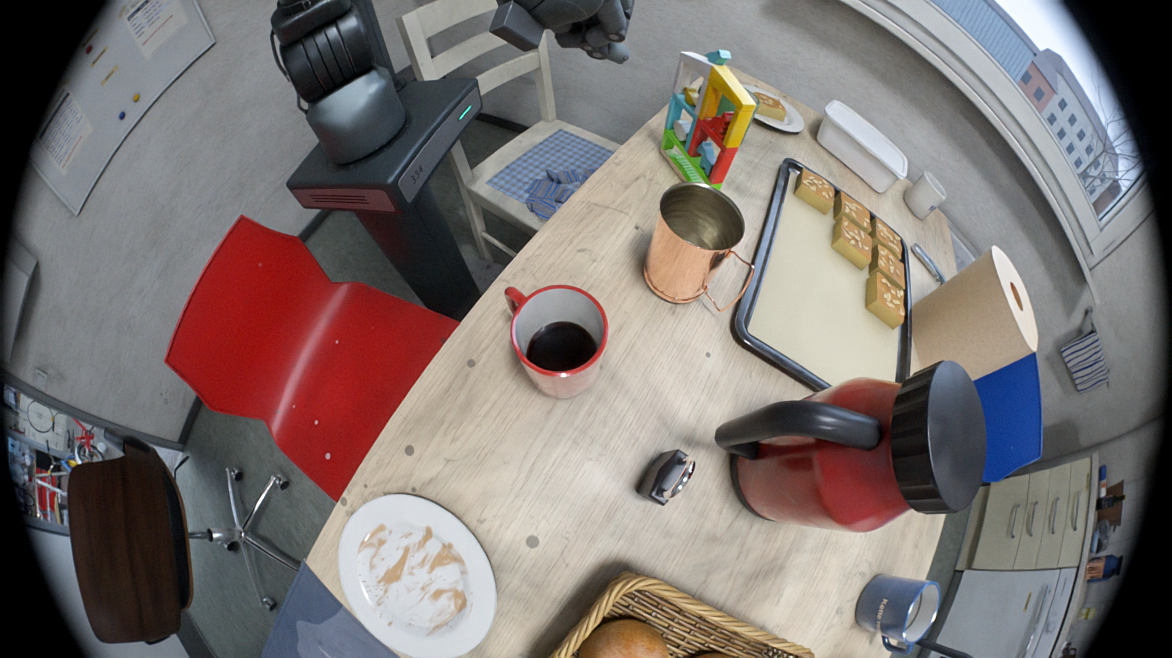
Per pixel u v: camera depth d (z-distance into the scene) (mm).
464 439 337
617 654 218
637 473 330
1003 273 217
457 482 321
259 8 394
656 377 366
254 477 927
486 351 371
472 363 366
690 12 687
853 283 421
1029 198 306
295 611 238
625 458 335
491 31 137
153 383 673
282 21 163
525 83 1279
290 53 212
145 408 631
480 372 363
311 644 224
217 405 424
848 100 630
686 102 380
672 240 307
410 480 318
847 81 584
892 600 209
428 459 327
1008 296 201
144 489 266
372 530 282
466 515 309
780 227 449
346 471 570
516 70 732
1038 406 309
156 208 478
